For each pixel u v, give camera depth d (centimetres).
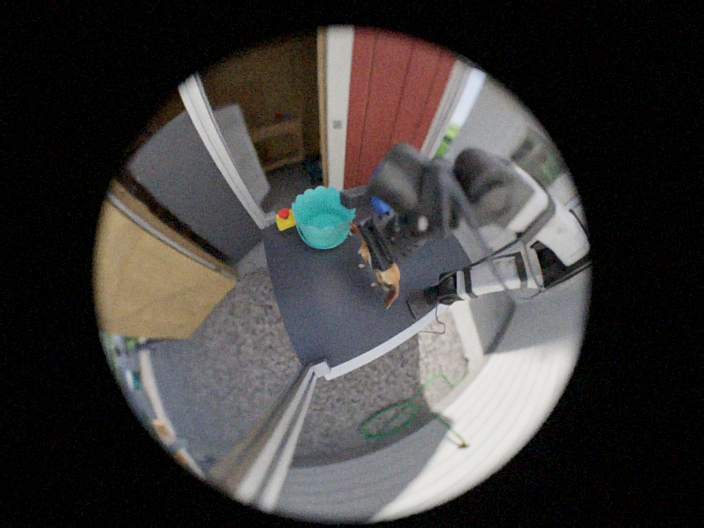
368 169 67.1
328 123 33.6
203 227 62.1
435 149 33.9
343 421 72.6
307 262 41.1
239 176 23.2
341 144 45.6
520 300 7.1
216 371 76.8
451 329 102.9
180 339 79.0
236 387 74.9
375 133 43.8
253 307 103.6
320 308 36.6
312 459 48.8
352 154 54.2
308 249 42.6
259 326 98.5
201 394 60.6
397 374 89.7
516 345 55.5
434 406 74.4
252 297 106.6
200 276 66.8
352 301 37.7
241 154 77.7
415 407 73.0
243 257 119.6
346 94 21.7
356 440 63.6
